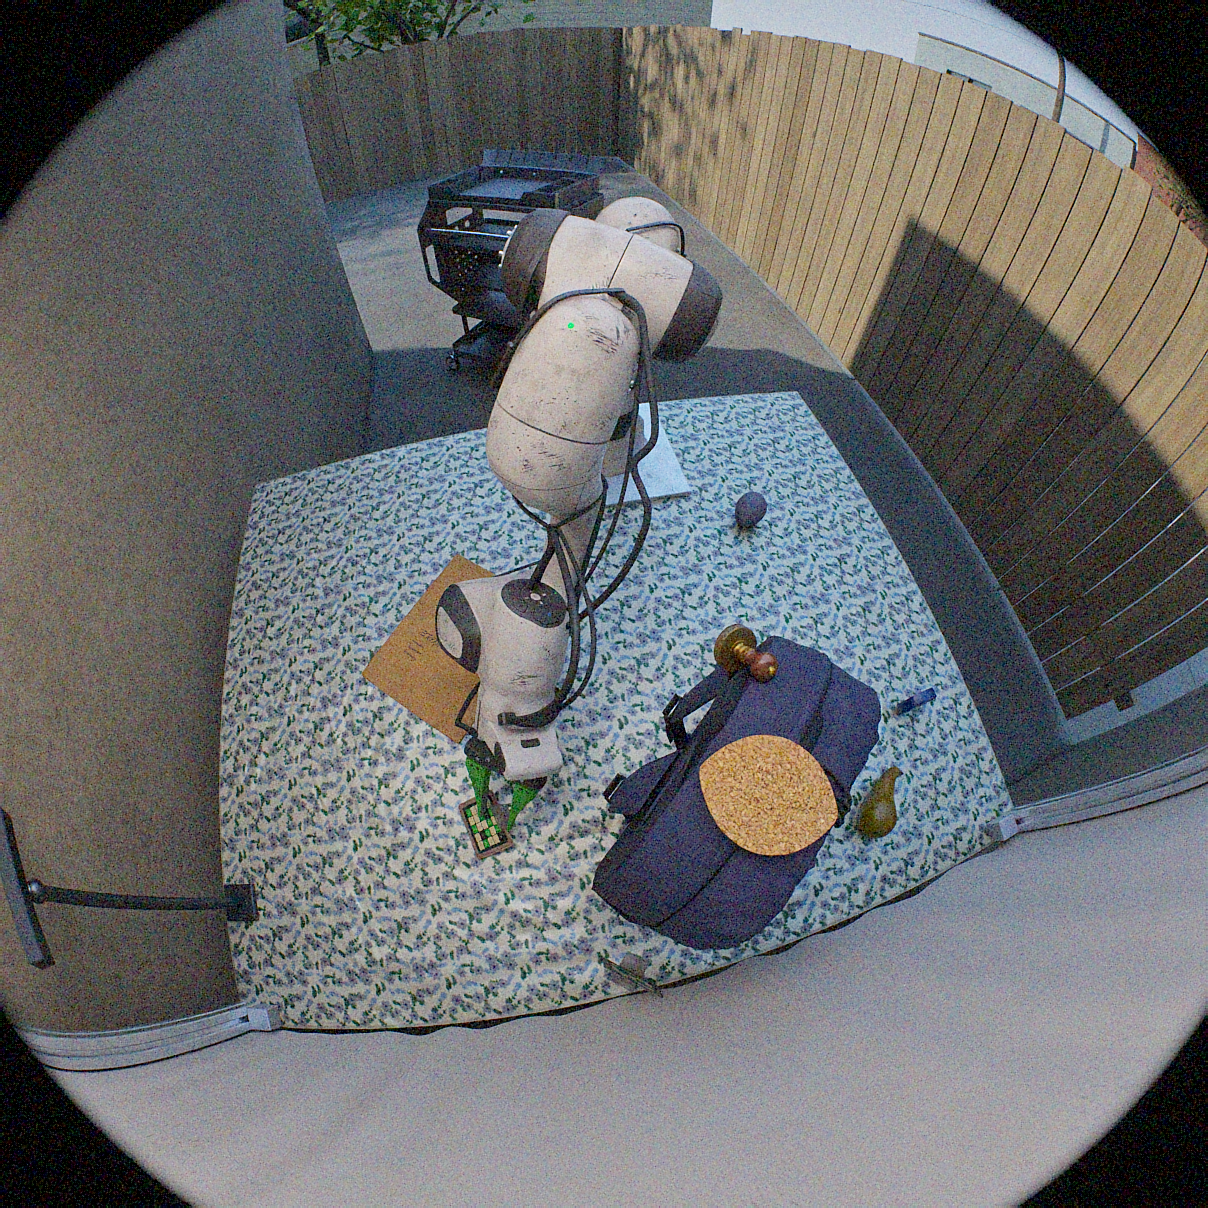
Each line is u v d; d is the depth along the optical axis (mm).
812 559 901
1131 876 273
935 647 820
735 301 2917
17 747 321
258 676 766
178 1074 263
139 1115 136
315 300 1648
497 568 876
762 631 829
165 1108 177
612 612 840
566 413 375
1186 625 970
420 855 650
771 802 323
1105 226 788
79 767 427
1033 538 1636
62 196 258
